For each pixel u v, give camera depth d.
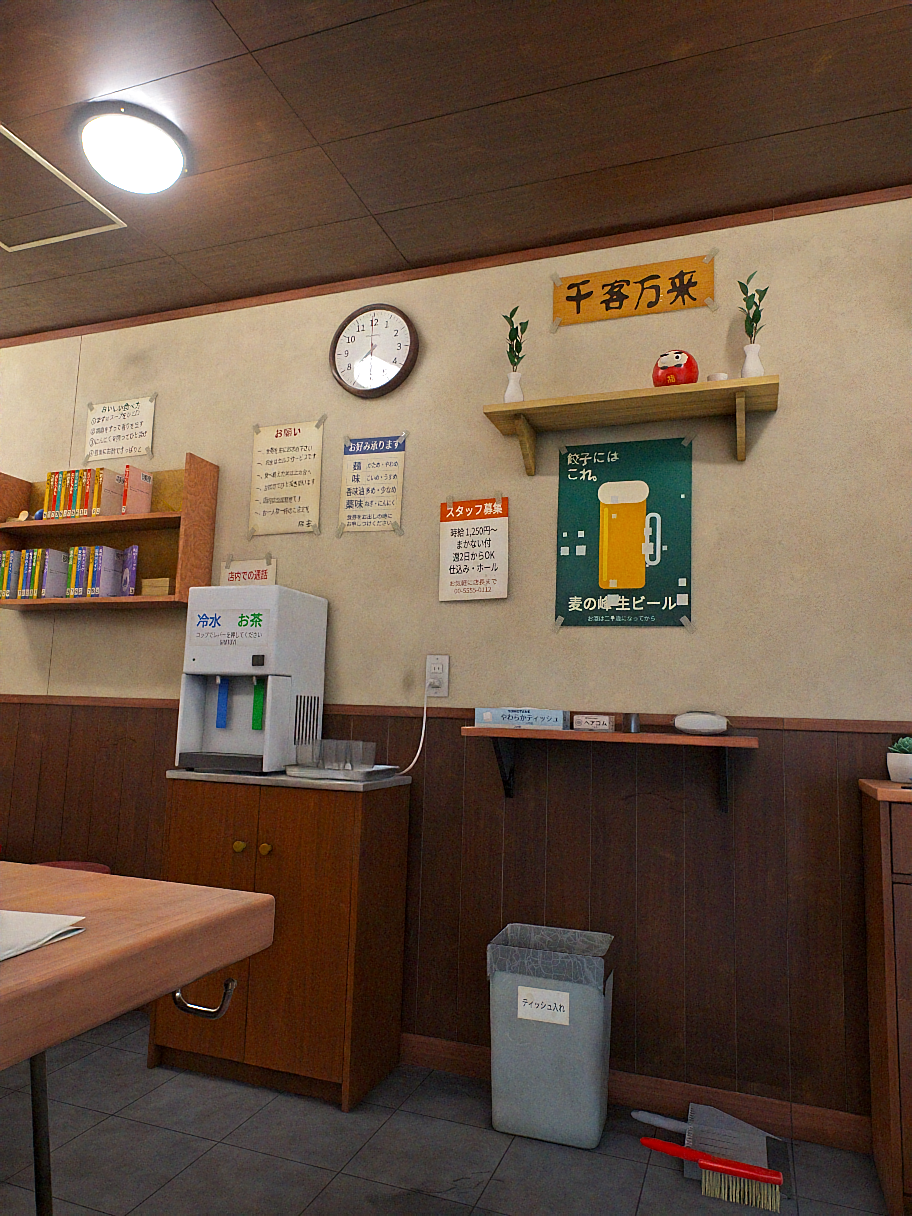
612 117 1.895
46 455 3.017
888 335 2.070
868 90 1.790
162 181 2.047
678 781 2.103
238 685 2.355
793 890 1.978
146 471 2.844
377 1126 1.905
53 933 0.491
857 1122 1.867
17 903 0.579
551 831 2.198
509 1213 1.589
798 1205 1.647
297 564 2.583
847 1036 1.900
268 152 2.053
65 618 2.883
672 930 2.061
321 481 2.593
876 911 1.732
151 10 1.644
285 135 1.990
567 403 2.138
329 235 2.404
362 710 2.431
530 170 2.089
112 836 2.690
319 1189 1.648
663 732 2.131
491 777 2.274
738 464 2.155
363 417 2.570
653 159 2.033
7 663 2.949
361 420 2.571
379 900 2.143
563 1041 1.868
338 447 2.587
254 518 2.655
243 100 1.880
